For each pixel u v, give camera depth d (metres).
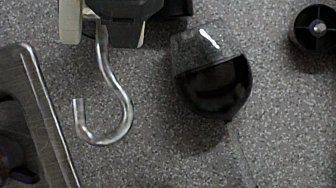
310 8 0.858
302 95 0.875
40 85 0.874
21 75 0.876
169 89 0.877
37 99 0.876
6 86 0.876
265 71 0.875
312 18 0.867
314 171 0.875
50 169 0.876
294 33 0.832
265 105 0.876
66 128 0.878
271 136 0.876
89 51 0.877
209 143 0.877
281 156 0.876
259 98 0.876
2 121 1.049
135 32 0.511
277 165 0.876
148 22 0.877
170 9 0.816
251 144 0.876
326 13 0.863
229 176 0.877
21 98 0.876
